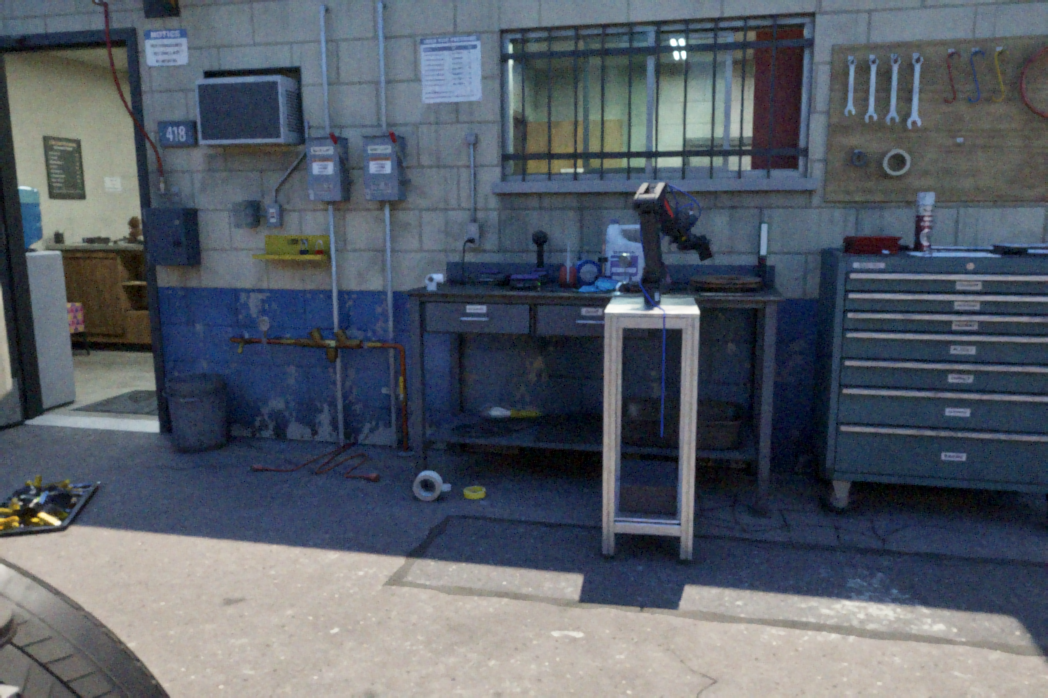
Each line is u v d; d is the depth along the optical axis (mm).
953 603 2445
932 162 3329
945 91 3275
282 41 3888
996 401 2943
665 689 2010
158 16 4002
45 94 6872
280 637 2264
